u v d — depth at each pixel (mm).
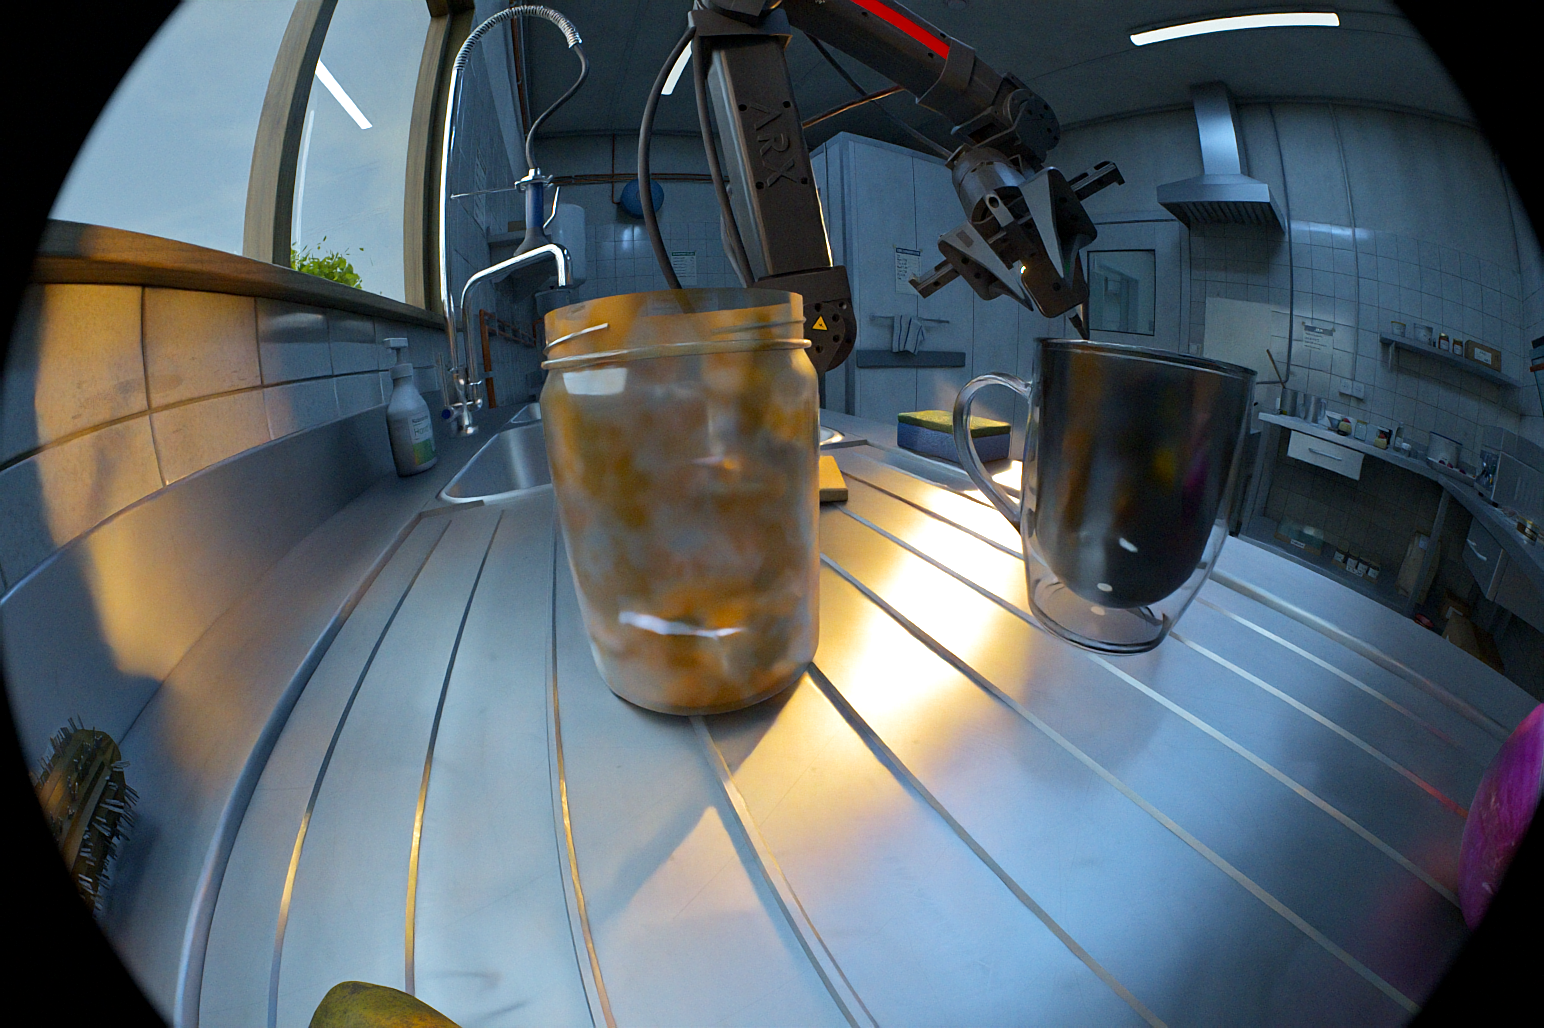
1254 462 1949
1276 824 63
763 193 252
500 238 1269
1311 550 1463
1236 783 81
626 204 2929
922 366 2854
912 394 2890
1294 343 1561
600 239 3092
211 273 115
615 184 2968
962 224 250
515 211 1956
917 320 2670
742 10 181
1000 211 242
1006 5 1222
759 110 228
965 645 163
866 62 258
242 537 178
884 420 2861
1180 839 73
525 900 72
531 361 2731
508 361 1739
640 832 95
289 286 216
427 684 138
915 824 96
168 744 57
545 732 124
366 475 401
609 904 76
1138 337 2594
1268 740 89
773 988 60
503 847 84
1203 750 96
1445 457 668
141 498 85
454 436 680
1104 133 2180
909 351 2750
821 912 76
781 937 71
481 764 109
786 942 70
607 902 76
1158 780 92
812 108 2704
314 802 77
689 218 3323
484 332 1138
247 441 202
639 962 63
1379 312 961
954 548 241
